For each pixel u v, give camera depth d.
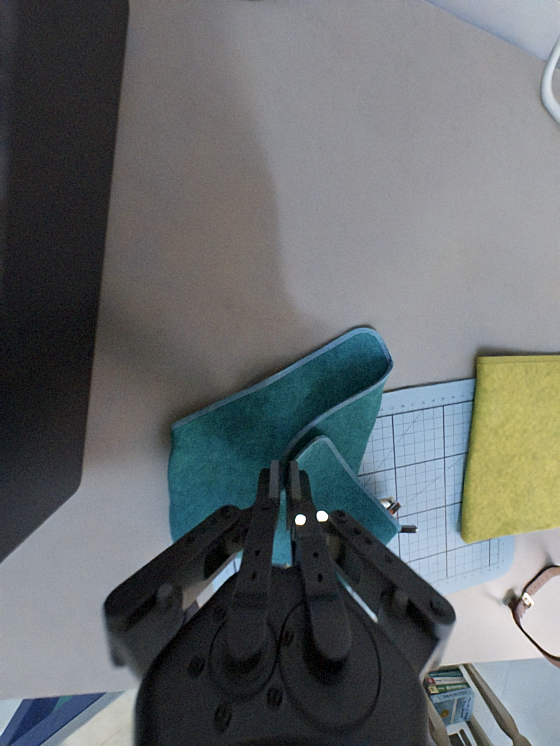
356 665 0.080
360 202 0.199
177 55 0.166
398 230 0.208
